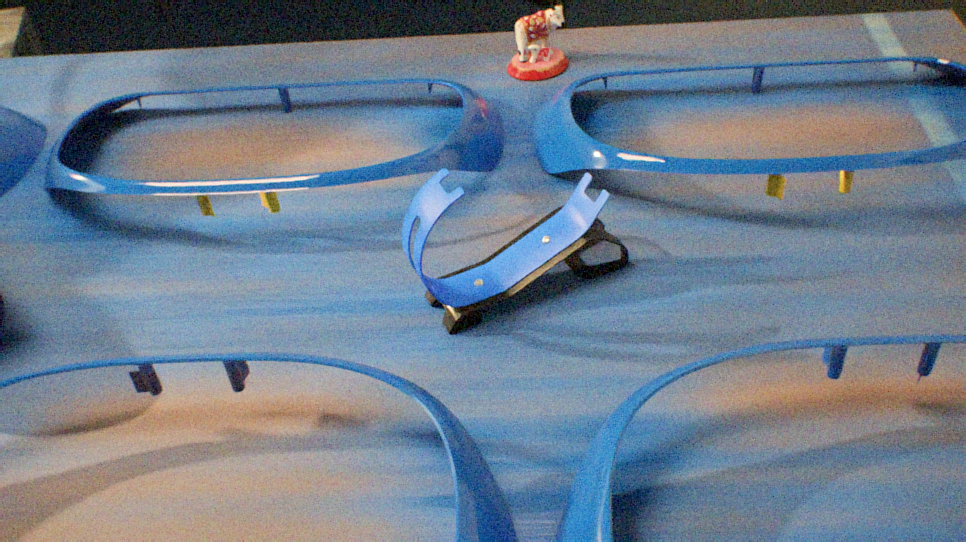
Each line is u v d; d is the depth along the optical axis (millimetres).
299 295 796
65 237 875
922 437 648
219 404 713
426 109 992
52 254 858
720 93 976
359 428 687
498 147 921
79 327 785
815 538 598
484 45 1082
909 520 603
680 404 683
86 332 780
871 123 920
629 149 916
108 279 827
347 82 980
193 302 798
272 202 824
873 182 853
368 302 784
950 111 925
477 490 596
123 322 786
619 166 812
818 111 941
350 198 889
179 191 816
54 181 858
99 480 669
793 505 616
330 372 729
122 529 638
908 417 661
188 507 647
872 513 608
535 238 775
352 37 2691
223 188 813
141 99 1046
